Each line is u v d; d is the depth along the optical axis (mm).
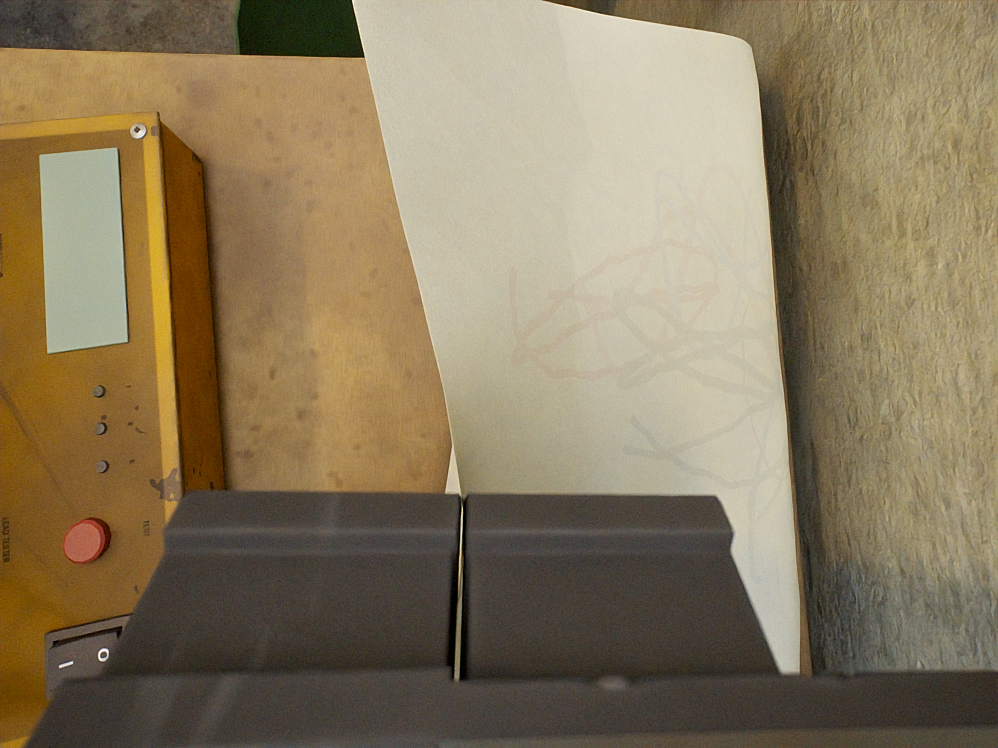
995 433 184
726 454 228
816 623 275
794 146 286
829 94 259
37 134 215
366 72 278
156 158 220
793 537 245
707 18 375
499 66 178
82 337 207
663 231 218
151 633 53
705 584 62
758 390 237
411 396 261
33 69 258
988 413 187
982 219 187
